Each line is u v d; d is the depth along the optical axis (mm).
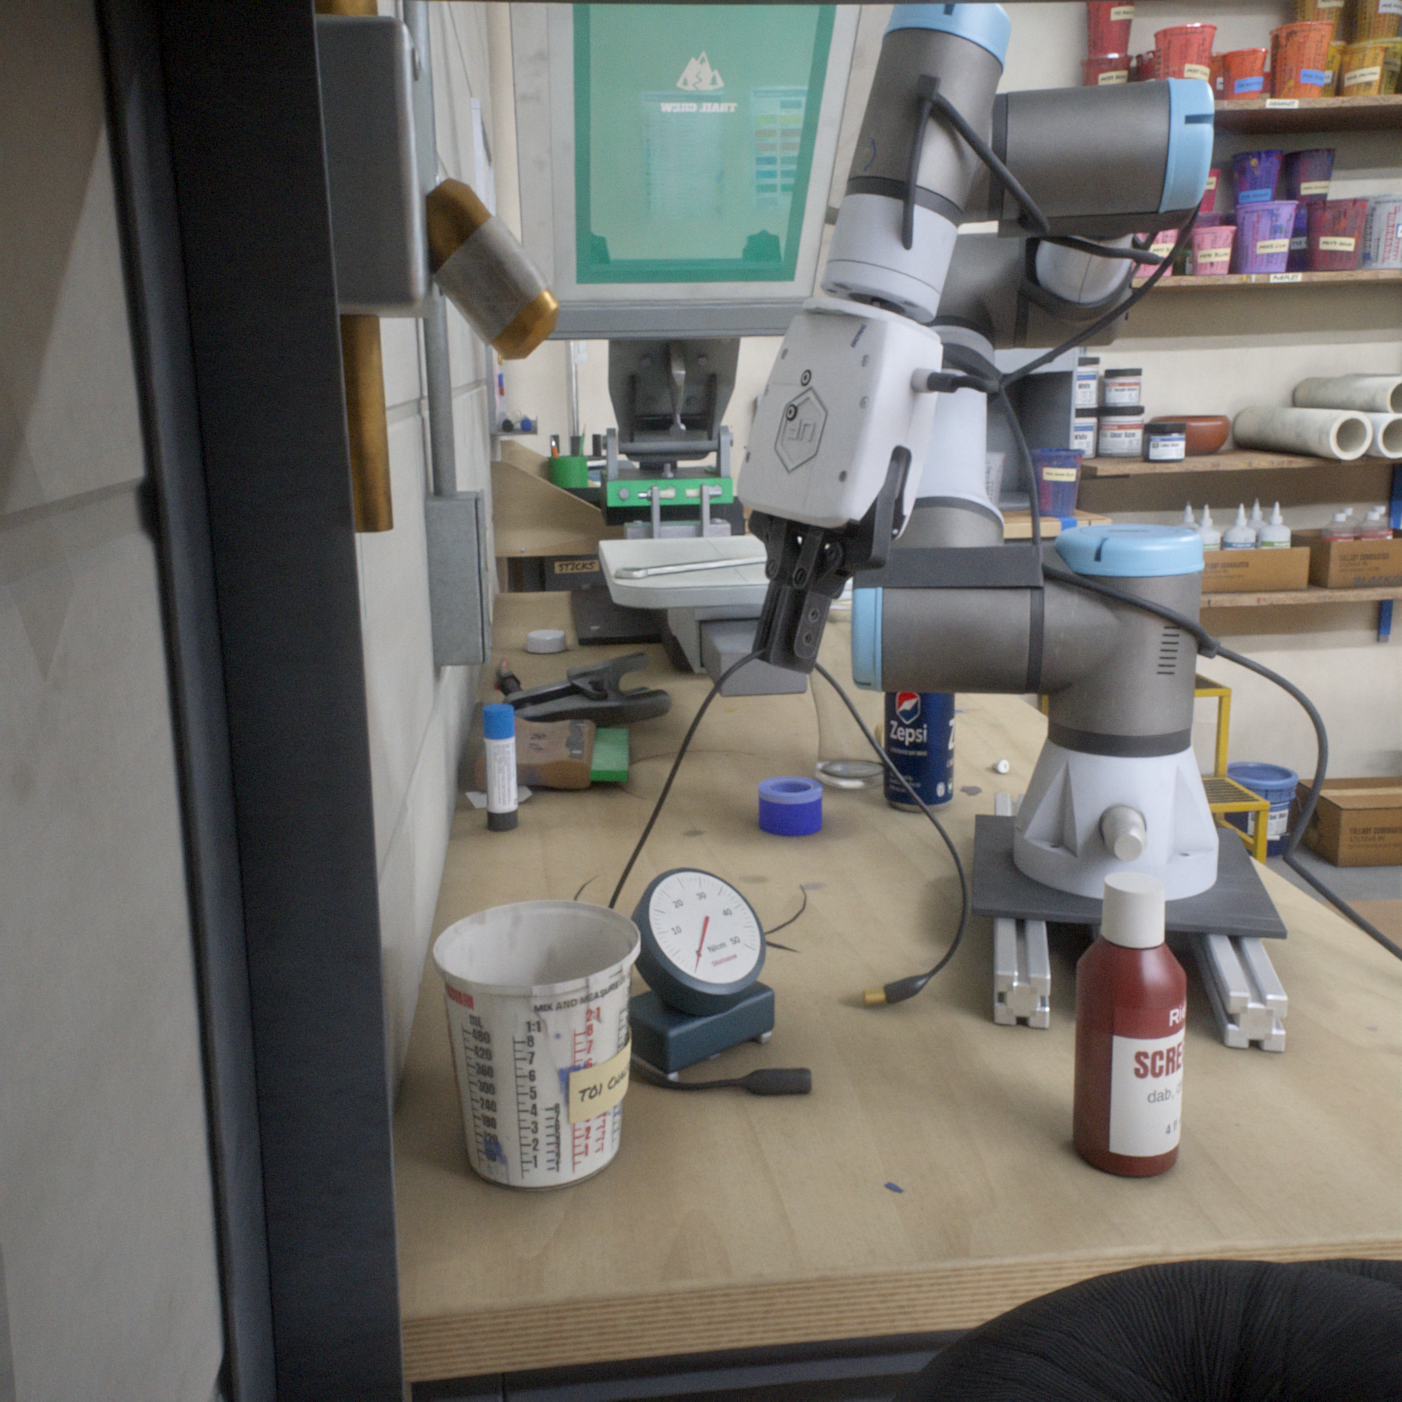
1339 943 899
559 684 1449
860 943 903
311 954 374
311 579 354
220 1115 343
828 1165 660
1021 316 974
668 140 1555
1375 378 3478
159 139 321
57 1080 245
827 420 702
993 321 978
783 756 1329
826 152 1587
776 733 1412
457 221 408
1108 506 3801
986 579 868
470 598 1026
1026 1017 789
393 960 726
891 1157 666
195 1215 331
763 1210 626
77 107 277
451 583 1022
